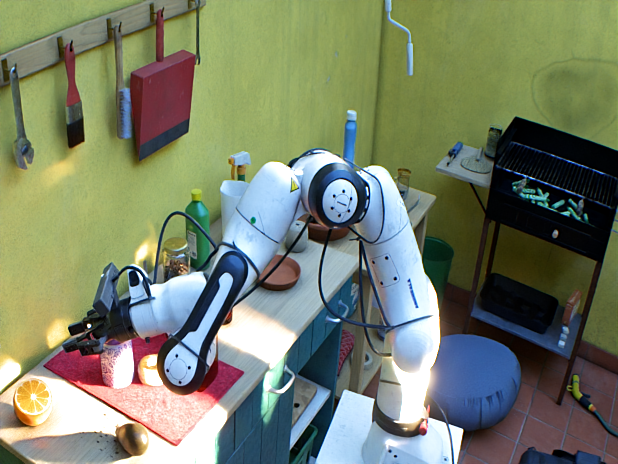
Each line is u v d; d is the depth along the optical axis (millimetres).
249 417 1753
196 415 1591
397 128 3212
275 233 1207
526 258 3041
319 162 1166
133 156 1856
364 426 1630
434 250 3337
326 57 2626
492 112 2832
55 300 1787
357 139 3156
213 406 1613
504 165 2726
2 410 1661
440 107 3001
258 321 1850
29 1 1388
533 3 2465
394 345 1267
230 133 2221
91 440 1562
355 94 2978
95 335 1377
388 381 1398
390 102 3170
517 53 2620
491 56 2710
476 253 3225
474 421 2584
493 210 2632
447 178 3150
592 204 2634
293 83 2467
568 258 2883
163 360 1250
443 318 3333
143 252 2039
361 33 2837
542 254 2971
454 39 2792
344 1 2607
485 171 2694
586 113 2524
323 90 2694
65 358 1784
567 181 2672
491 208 2634
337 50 2689
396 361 1280
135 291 1334
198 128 2064
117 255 1941
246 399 1702
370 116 3211
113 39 1639
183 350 1234
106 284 1322
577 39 2405
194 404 1619
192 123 2030
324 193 1127
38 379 1606
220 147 2199
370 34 2922
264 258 1225
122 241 1940
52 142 1593
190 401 1628
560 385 2906
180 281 1300
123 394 1664
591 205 2639
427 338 1232
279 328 1821
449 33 2794
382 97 3186
